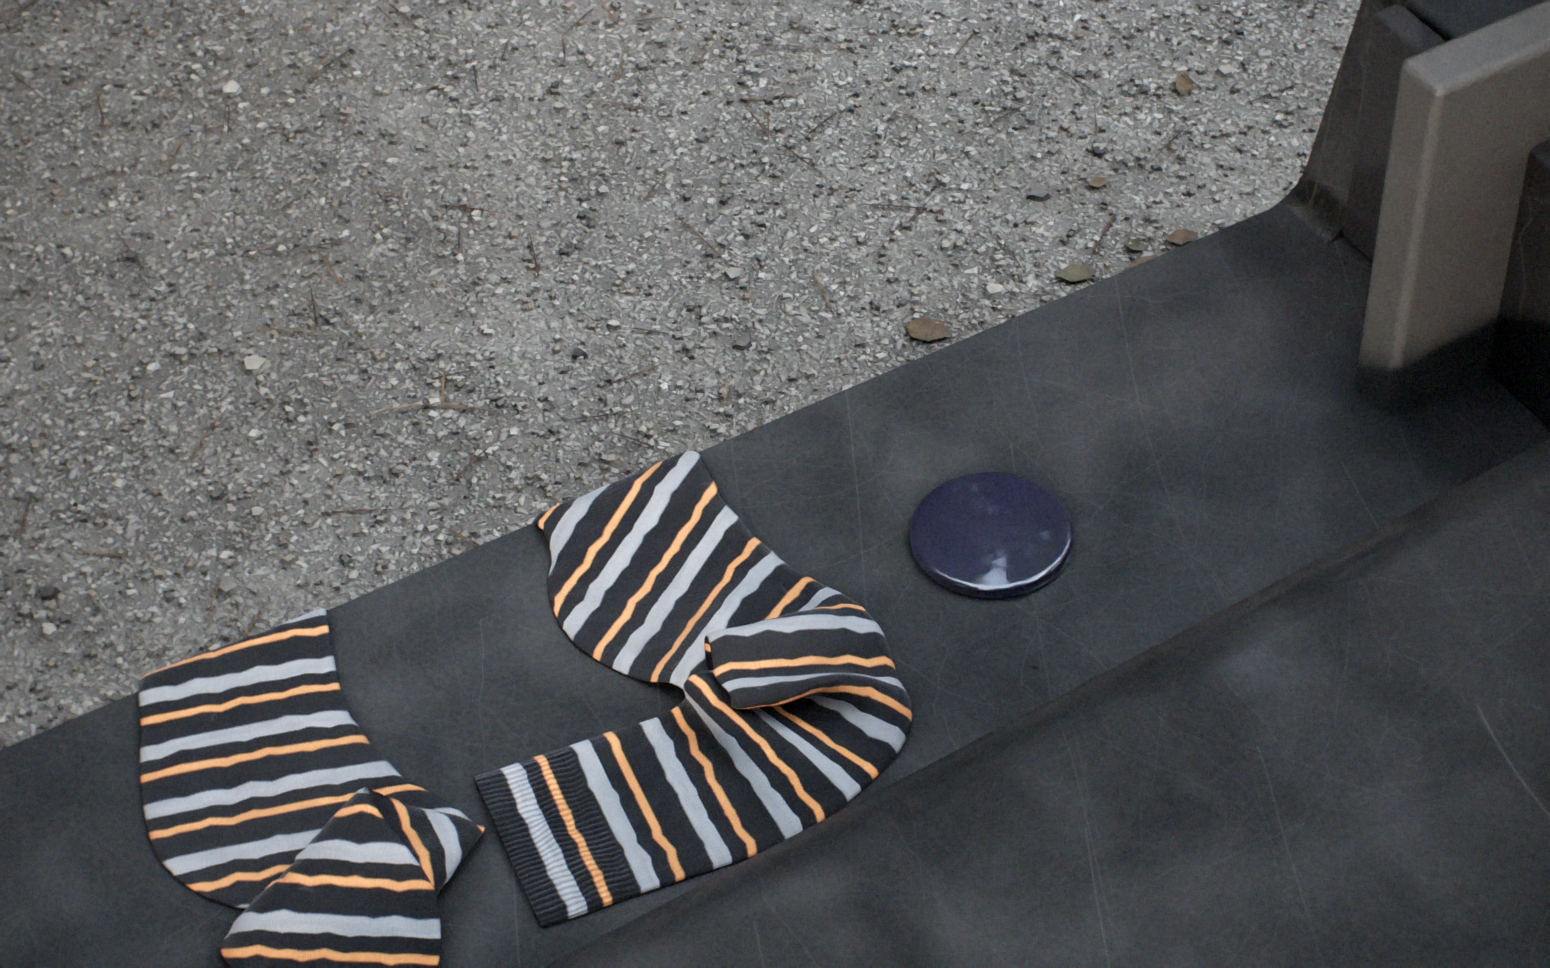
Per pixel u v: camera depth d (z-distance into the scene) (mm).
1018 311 2684
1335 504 1067
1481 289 1073
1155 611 1034
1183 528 1060
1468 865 845
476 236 2769
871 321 2679
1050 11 2980
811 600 1036
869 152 2838
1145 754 882
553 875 960
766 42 2956
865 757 990
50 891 963
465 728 1005
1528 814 855
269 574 2487
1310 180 1171
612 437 2587
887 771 989
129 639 2441
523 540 1063
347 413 2614
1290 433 1091
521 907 955
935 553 1047
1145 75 2908
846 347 2654
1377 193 1128
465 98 2906
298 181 2827
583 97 2903
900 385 1112
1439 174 1014
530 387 2631
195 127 2885
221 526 2525
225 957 938
